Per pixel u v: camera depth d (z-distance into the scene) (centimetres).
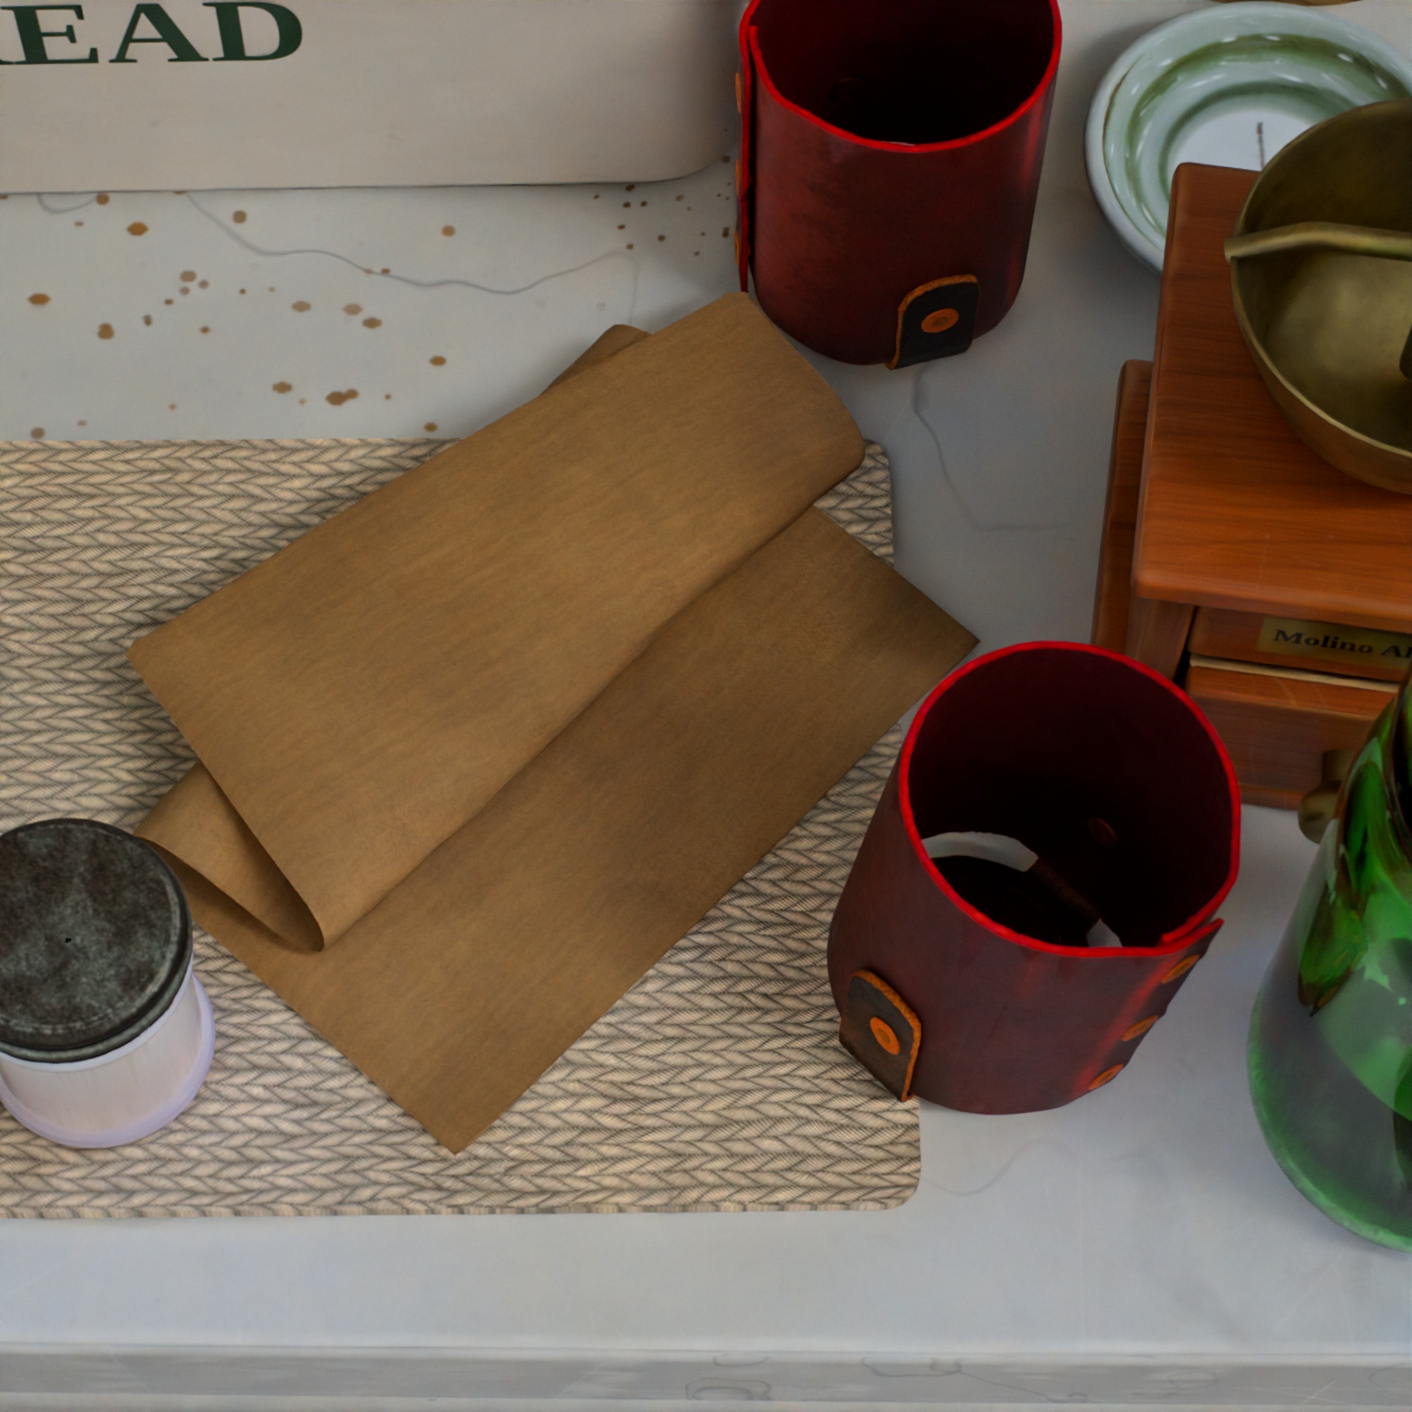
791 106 80.3
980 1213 78.5
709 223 90.6
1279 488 75.8
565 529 82.9
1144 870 78.7
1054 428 87.9
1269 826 82.9
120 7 83.6
